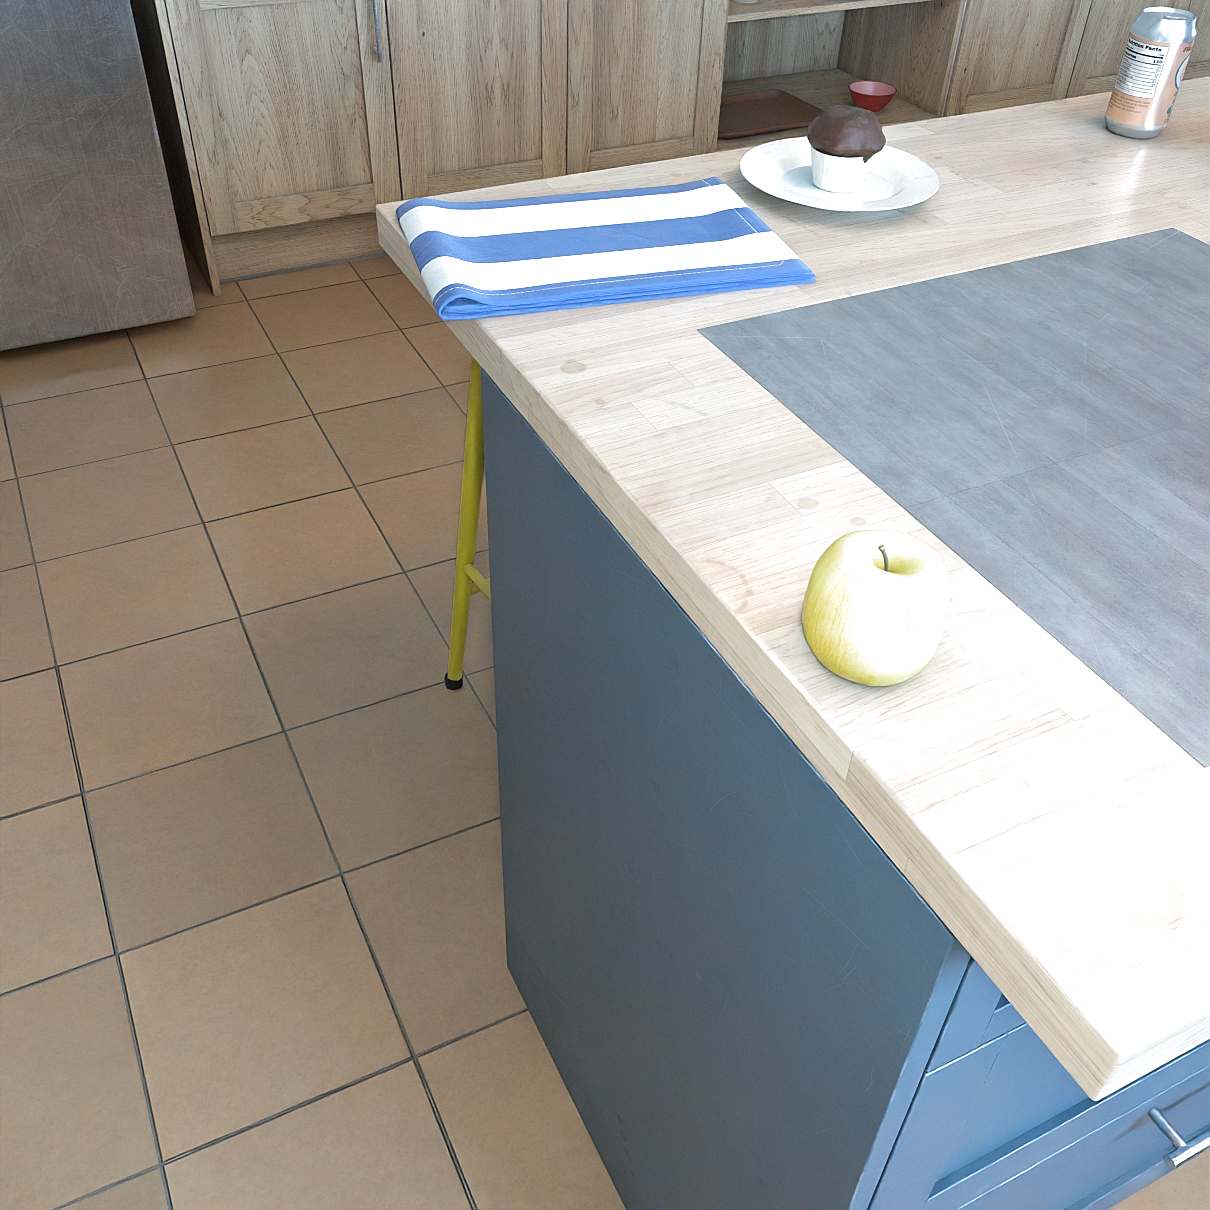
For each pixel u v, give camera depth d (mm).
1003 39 3575
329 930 1555
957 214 1122
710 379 868
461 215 1063
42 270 2564
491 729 1840
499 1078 1405
